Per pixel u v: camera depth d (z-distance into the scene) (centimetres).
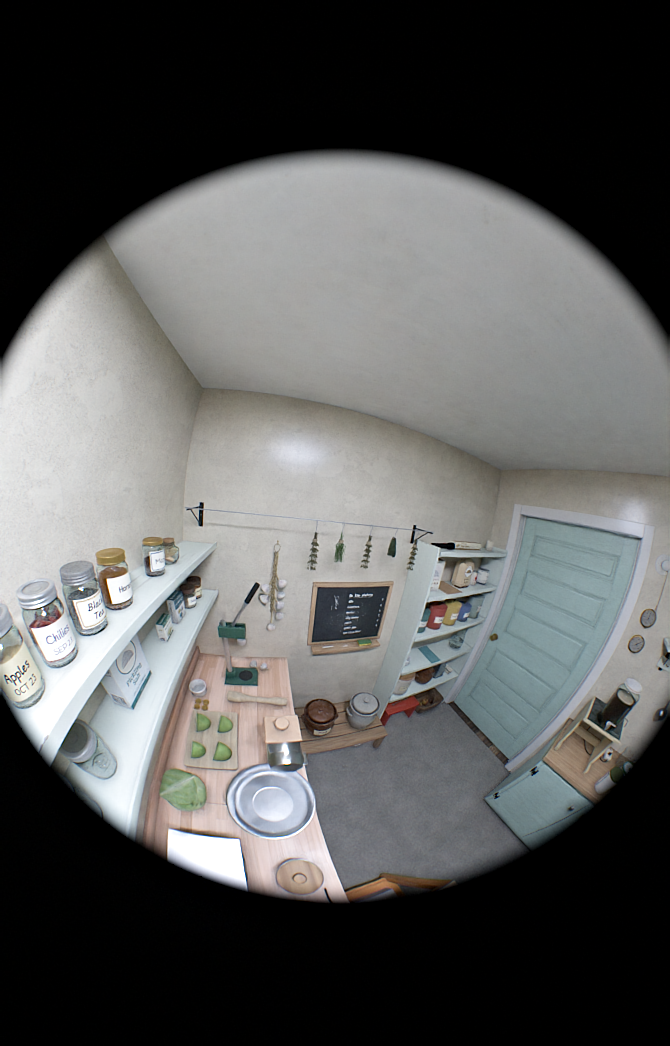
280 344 48.4
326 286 26.2
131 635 24.1
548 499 101.3
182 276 15.8
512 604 125.9
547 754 31.6
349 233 12.6
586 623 66.4
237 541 93.4
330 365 59.9
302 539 103.1
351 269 21.2
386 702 121.1
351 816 48.4
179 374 50.9
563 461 78.5
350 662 128.4
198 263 14.0
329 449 98.9
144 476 48.0
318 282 25.1
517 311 19.0
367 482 108.0
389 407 87.9
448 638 158.3
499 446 97.4
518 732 77.4
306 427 93.5
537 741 55.4
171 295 19.9
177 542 78.2
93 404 20.0
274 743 38.0
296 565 104.5
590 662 53.5
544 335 20.6
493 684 119.1
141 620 28.4
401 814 47.4
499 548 135.7
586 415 35.7
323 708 102.4
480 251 9.9
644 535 35.1
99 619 19.7
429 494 121.7
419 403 77.5
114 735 12.8
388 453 108.7
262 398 84.3
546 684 77.6
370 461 106.4
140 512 48.3
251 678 87.8
